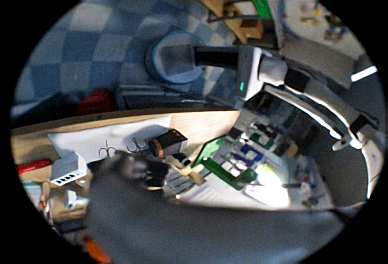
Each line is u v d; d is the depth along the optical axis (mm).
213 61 663
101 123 110
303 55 520
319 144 1536
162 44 474
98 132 110
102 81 505
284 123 2898
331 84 1049
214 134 469
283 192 665
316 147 1634
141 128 177
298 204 430
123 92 473
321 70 422
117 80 612
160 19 360
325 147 1177
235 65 566
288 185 235
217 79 1547
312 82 168
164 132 231
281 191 683
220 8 330
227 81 1775
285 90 2593
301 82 207
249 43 996
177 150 228
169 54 578
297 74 201
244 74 332
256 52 225
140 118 164
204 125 348
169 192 257
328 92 120
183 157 263
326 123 241
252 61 264
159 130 216
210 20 559
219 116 386
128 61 560
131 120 152
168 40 470
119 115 138
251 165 738
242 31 768
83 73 314
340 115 94
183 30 595
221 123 445
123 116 140
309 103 2010
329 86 1151
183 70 777
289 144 1414
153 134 210
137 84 789
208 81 1443
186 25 549
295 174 885
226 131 578
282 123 2952
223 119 432
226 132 591
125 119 142
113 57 431
